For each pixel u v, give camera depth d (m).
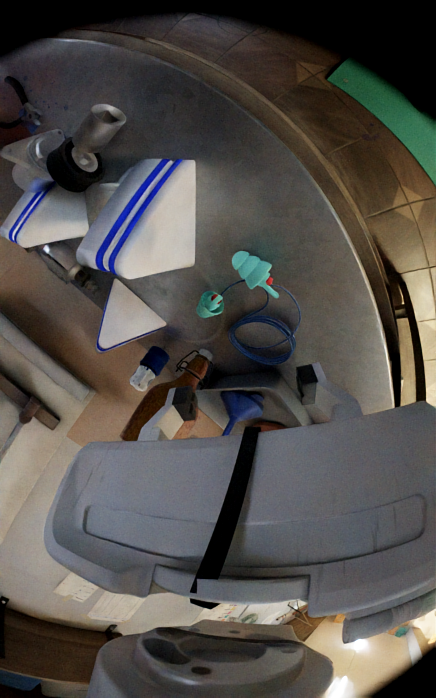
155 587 0.064
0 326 0.289
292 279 0.171
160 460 0.095
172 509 0.076
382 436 0.056
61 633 0.290
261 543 0.056
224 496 0.072
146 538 0.072
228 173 0.116
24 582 0.316
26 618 0.270
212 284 0.235
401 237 0.410
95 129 0.087
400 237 0.413
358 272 0.122
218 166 0.114
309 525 0.053
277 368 0.294
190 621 0.560
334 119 0.208
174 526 0.072
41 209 0.158
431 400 0.768
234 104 0.060
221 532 0.054
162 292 0.298
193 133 0.094
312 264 0.145
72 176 0.123
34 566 0.342
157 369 0.413
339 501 0.051
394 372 0.415
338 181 0.387
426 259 0.377
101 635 0.363
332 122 0.224
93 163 0.131
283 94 0.213
